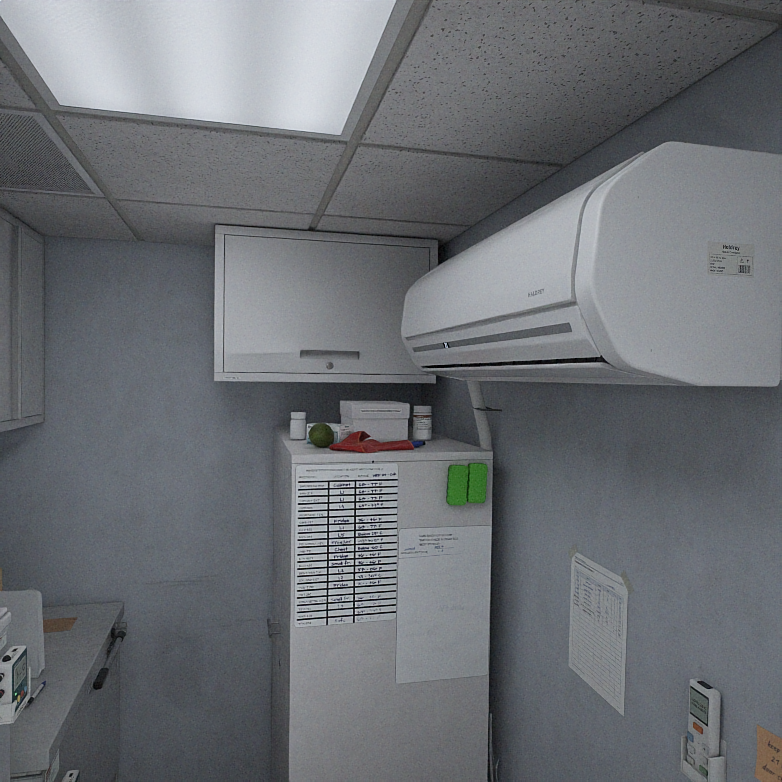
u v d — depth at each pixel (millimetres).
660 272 795
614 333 781
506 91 1085
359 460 1644
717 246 814
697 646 1046
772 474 901
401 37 930
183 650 2445
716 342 818
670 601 1112
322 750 1642
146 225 2097
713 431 1014
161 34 922
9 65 1030
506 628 1792
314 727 1635
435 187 1636
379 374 2249
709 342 815
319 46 950
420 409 2002
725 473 988
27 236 2102
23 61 1004
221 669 2482
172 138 1319
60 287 2307
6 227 1914
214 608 2470
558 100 1117
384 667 1677
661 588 1136
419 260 2221
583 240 801
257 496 2498
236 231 2067
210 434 2449
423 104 1141
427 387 2568
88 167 1536
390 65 1014
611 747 1284
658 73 1014
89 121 1236
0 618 1239
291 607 1612
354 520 1646
